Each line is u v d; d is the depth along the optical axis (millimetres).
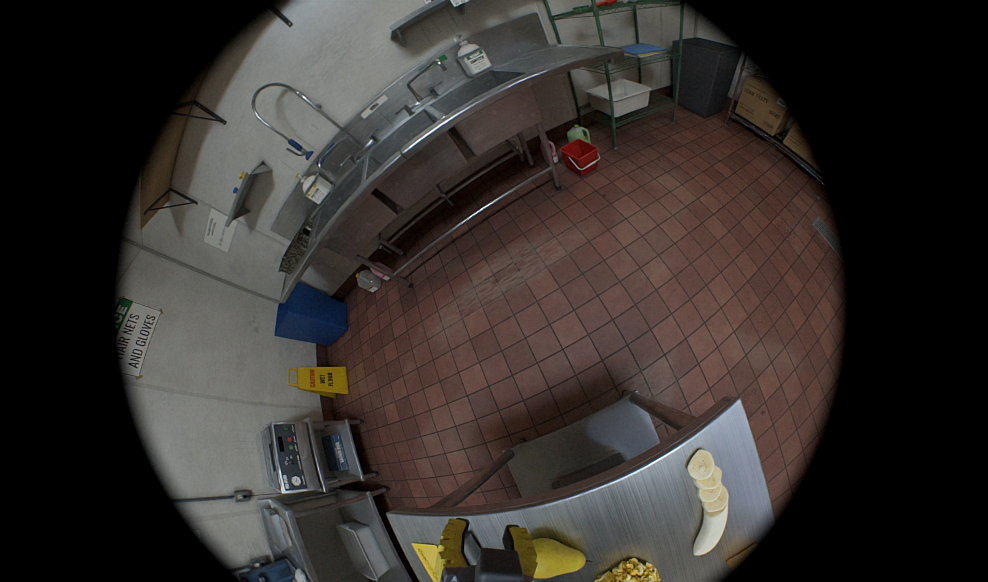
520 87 645
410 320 1671
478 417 1206
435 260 1739
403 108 948
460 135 870
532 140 1522
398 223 1831
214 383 835
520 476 786
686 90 825
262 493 721
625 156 1229
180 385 543
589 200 1282
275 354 1559
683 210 942
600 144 1361
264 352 1446
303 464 908
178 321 663
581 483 234
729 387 595
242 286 1404
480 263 1526
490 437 1135
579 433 750
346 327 2060
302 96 597
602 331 1045
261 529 513
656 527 132
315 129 846
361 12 353
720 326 707
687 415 252
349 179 1174
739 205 709
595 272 1148
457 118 722
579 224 1272
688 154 960
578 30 645
